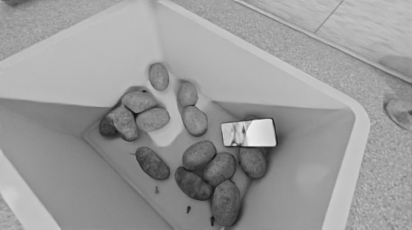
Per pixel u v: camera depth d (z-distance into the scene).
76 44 0.283
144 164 0.338
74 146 0.325
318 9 0.277
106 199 0.244
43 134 0.274
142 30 0.379
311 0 0.275
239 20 0.317
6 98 0.248
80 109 0.369
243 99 0.381
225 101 0.439
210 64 0.366
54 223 0.148
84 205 0.197
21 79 0.249
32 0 0.308
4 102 0.247
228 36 0.289
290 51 0.283
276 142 0.326
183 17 0.315
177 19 0.330
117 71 0.390
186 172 0.353
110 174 0.335
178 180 0.344
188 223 0.342
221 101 0.453
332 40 0.297
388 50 0.259
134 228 0.232
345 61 0.279
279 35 0.302
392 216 0.169
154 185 0.372
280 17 0.325
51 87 0.291
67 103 0.334
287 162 0.302
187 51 0.386
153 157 0.349
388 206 0.174
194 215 0.349
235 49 0.290
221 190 0.317
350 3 0.247
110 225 0.200
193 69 0.427
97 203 0.219
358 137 0.209
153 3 0.341
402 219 0.169
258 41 0.291
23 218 0.148
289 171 0.276
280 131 0.378
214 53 0.332
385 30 0.245
